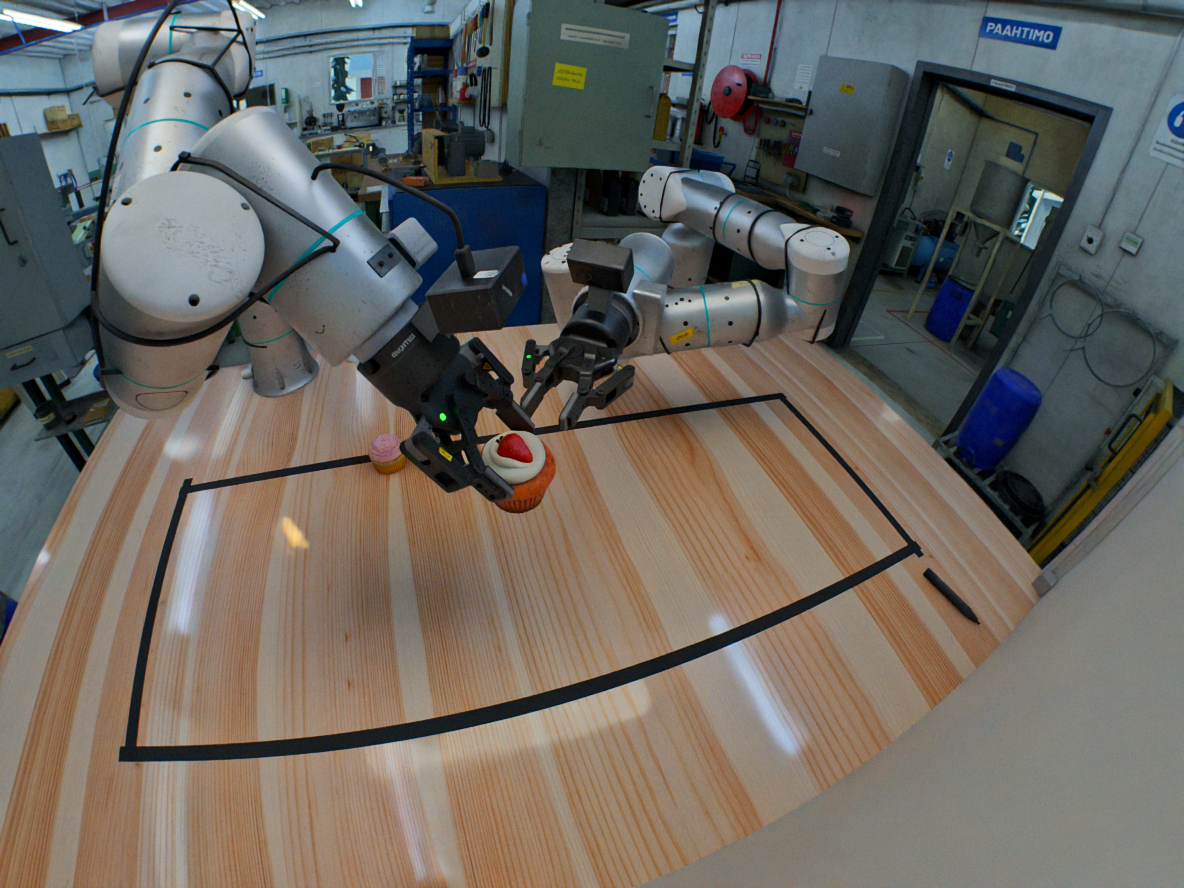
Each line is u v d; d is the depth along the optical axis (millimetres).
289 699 416
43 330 785
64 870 179
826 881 144
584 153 1275
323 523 612
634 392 937
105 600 430
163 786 292
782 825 327
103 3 2296
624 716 463
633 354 727
